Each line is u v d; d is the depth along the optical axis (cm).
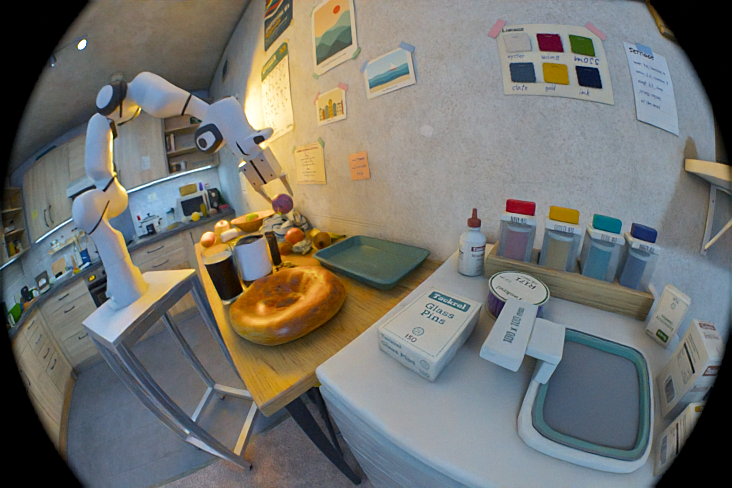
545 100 23.7
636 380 6.7
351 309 37.4
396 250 56.0
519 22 19.0
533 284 20.2
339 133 59.7
